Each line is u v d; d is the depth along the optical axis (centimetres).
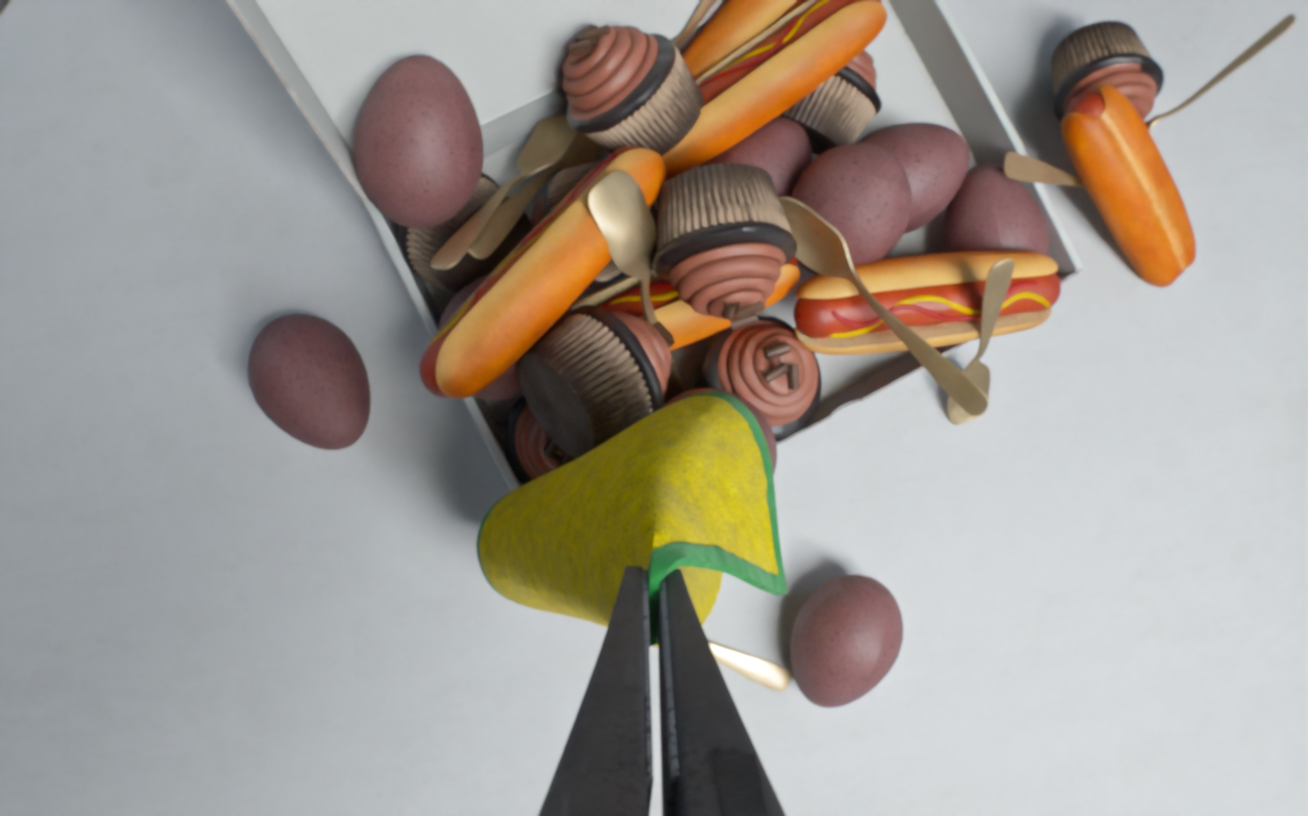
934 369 37.7
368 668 45.3
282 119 45.2
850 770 47.8
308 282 45.3
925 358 37.8
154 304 44.4
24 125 43.8
